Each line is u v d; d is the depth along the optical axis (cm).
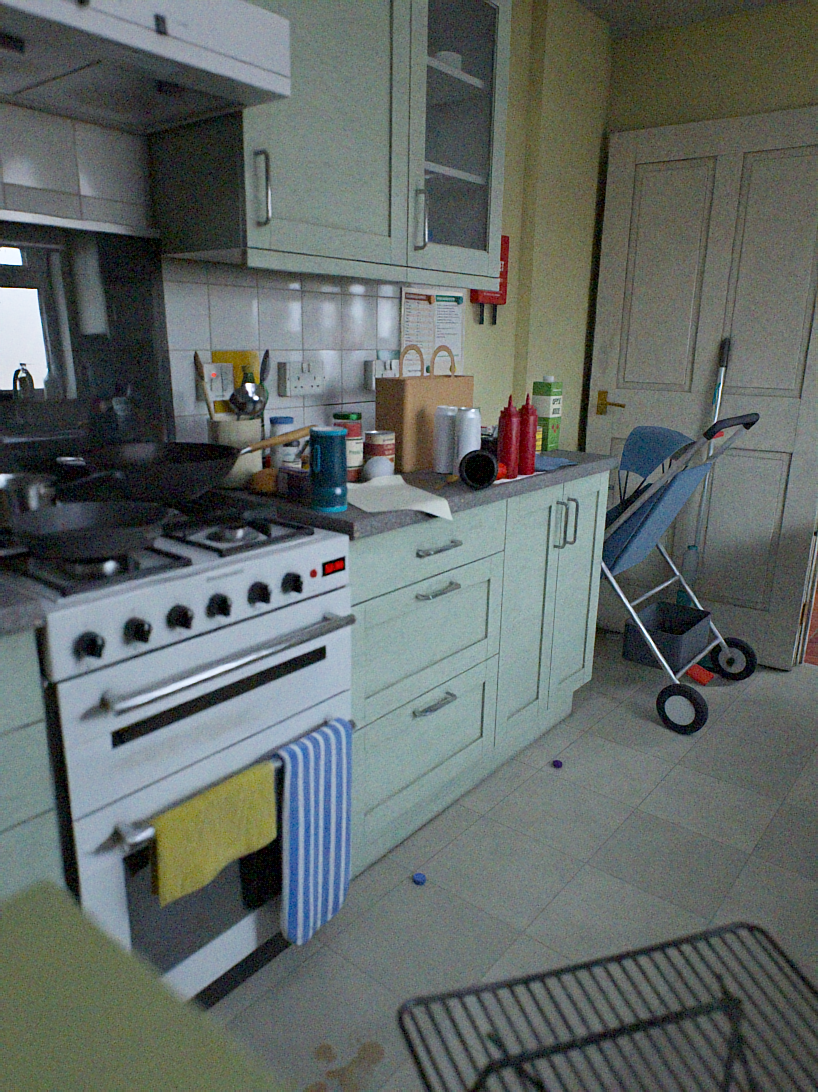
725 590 312.1
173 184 162.4
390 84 174.9
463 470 177.3
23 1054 37.7
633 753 243.3
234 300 189.3
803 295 274.9
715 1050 90.2
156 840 120.4
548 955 163.1
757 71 278.0
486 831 203.7
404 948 164.3
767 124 269.6
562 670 242.6
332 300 214.5
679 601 308.1
